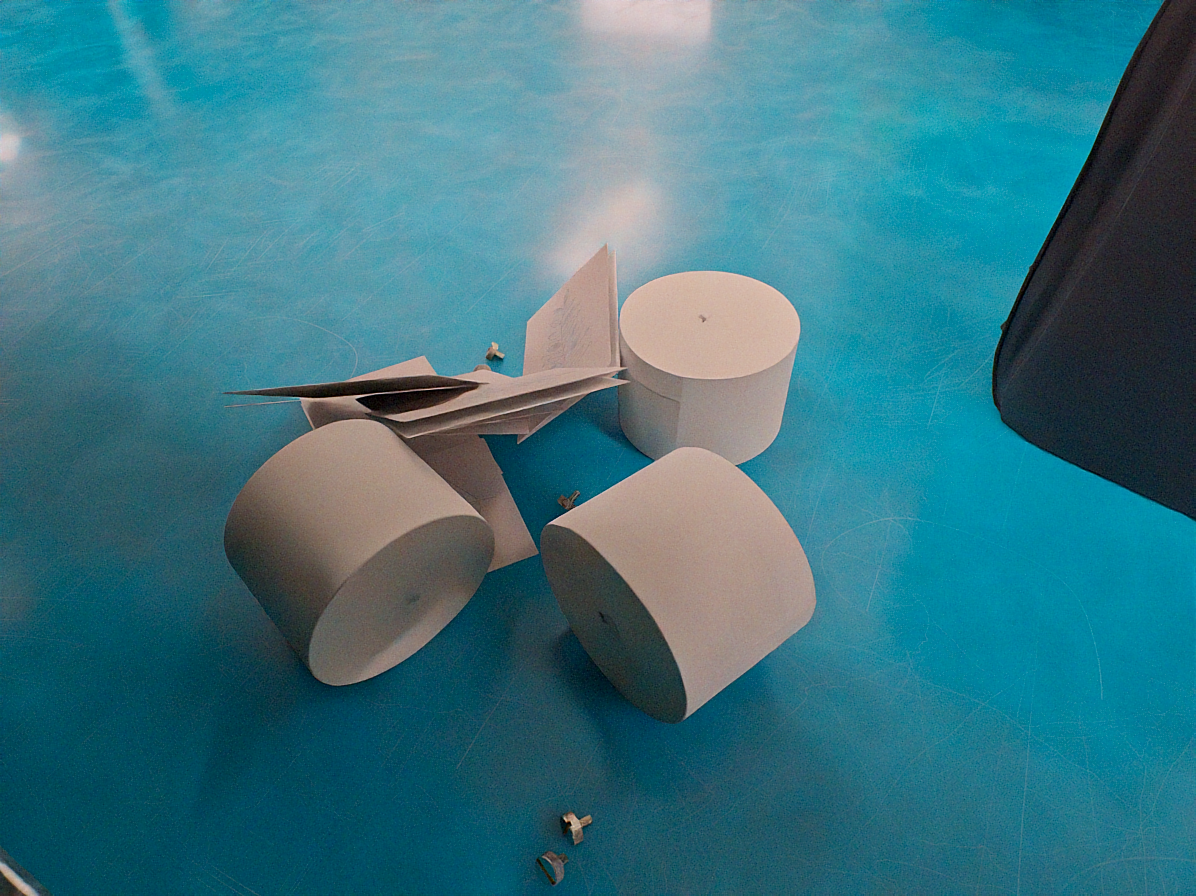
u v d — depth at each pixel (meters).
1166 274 0.497
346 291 0.804
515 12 1.326
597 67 1.158
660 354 0.571
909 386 0.676
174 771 0.476
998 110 1.014
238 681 0.515
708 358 0.566
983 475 0.606
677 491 0.437
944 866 0.425
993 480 0.603
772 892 0.419
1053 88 1.050
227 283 0.822
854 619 0.527
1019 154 0.935
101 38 1.325
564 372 0.598
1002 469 0.610
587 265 0.702
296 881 0.432
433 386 0.627
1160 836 0.430
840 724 0.479
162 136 1.063
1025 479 0.602
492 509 0.594
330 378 0.714
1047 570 0.547
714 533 0.420
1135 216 0.494
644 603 0.396
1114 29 1.174
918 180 0.905
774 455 0.629
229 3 1.418
